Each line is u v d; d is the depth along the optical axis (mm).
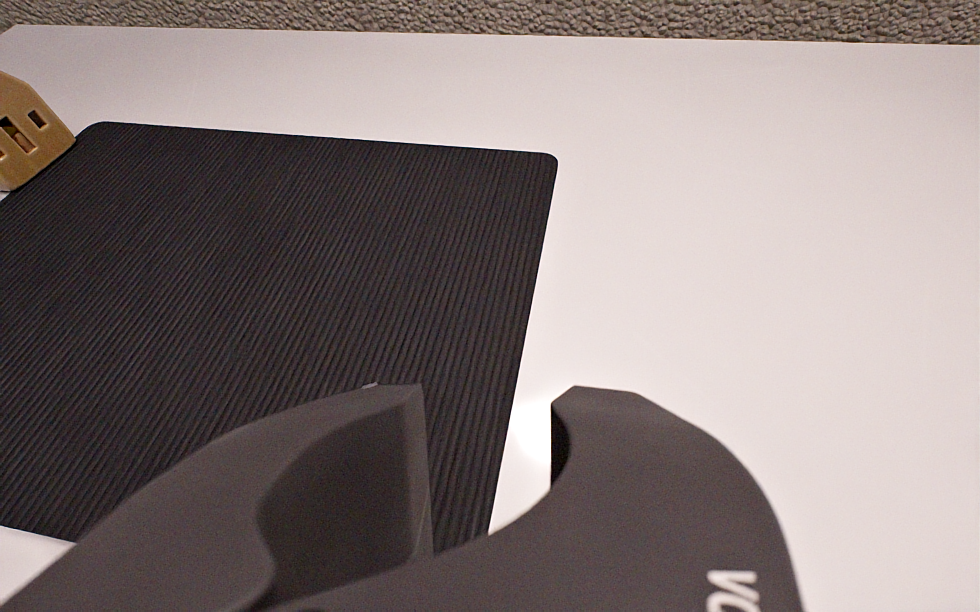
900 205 341
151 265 340
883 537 219
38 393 283
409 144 407
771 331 286
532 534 52
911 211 337
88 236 361
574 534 52
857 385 263
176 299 320
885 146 379
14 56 557
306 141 418
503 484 242
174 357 293
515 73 475
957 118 395
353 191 375
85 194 391
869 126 395
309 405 98
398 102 455
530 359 284
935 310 288
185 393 278
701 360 277
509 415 259
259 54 527
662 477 62
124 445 261
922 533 219
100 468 254
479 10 639
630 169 380
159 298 321
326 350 290
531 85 460
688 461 67
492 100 448
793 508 228
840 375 267
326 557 79
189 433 263
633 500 57
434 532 227
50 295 328
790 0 580
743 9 594
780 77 445
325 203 369
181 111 467
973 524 220
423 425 125
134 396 278
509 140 411
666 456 68
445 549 222
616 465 65
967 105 405
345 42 533
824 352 276
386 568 98
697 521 53
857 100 417
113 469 253
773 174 367
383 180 381
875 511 226
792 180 362
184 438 261
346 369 281
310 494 74
